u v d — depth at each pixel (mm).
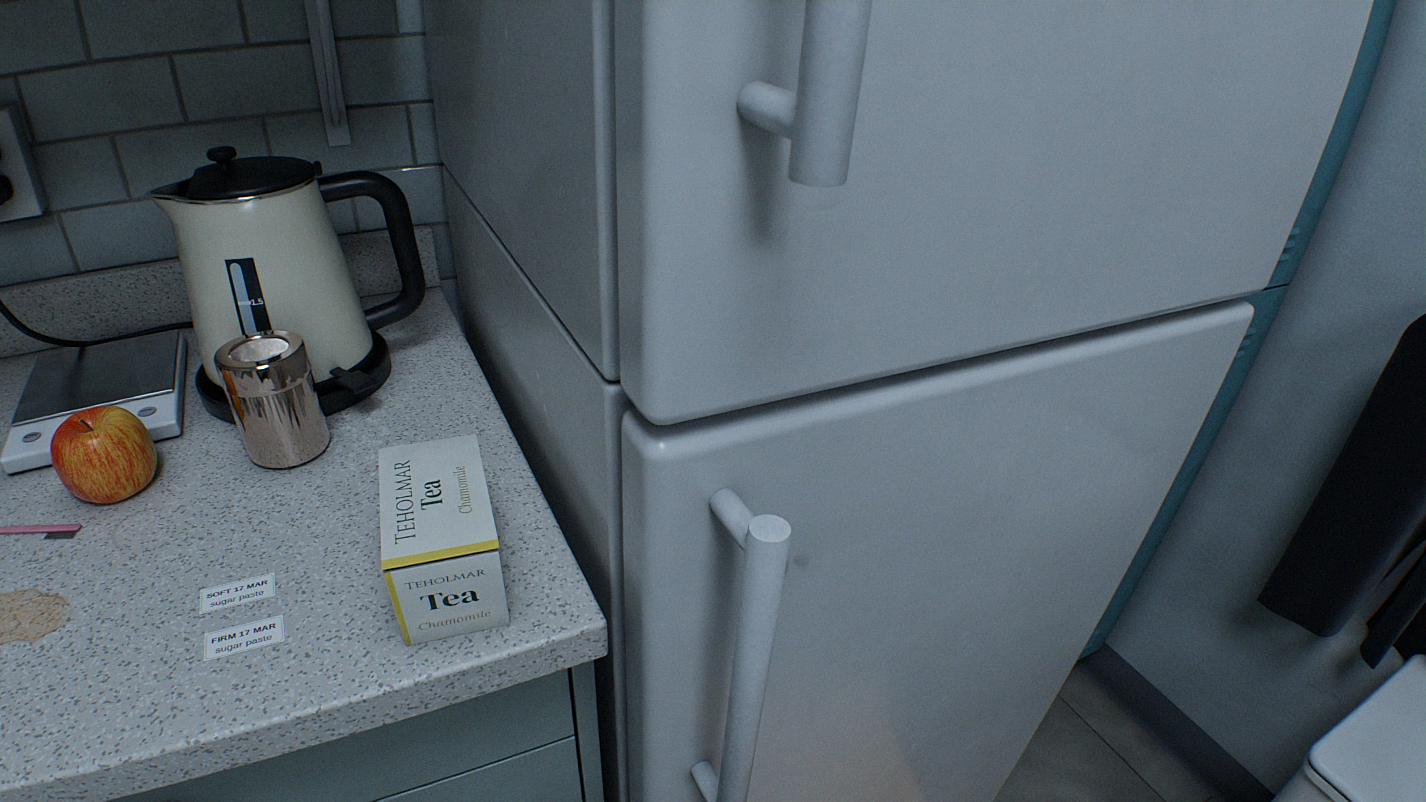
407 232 698
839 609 554
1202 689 1294
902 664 653
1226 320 583
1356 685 1032
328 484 601
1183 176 456
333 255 660
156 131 725
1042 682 849
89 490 541
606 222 377
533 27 406
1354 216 924
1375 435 868
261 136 774
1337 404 1000
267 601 492
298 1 720
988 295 434
